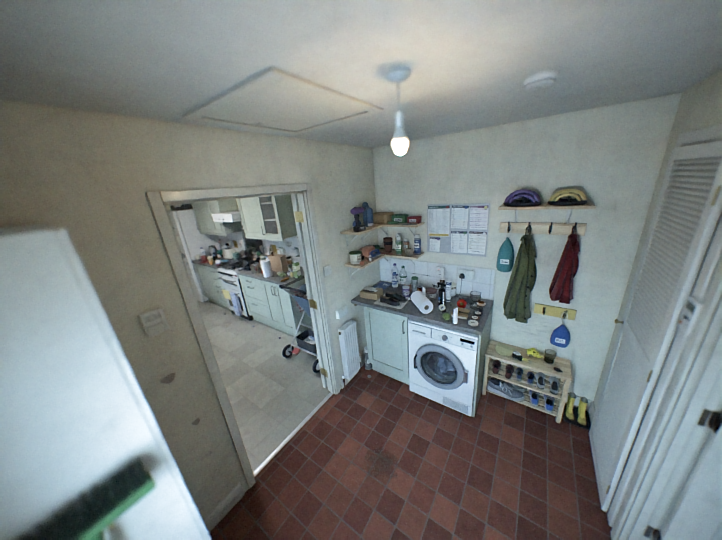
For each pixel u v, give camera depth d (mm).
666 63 962
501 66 868
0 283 505
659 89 1305
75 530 609
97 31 531
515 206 1832
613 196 1679
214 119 1165
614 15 624
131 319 1151
